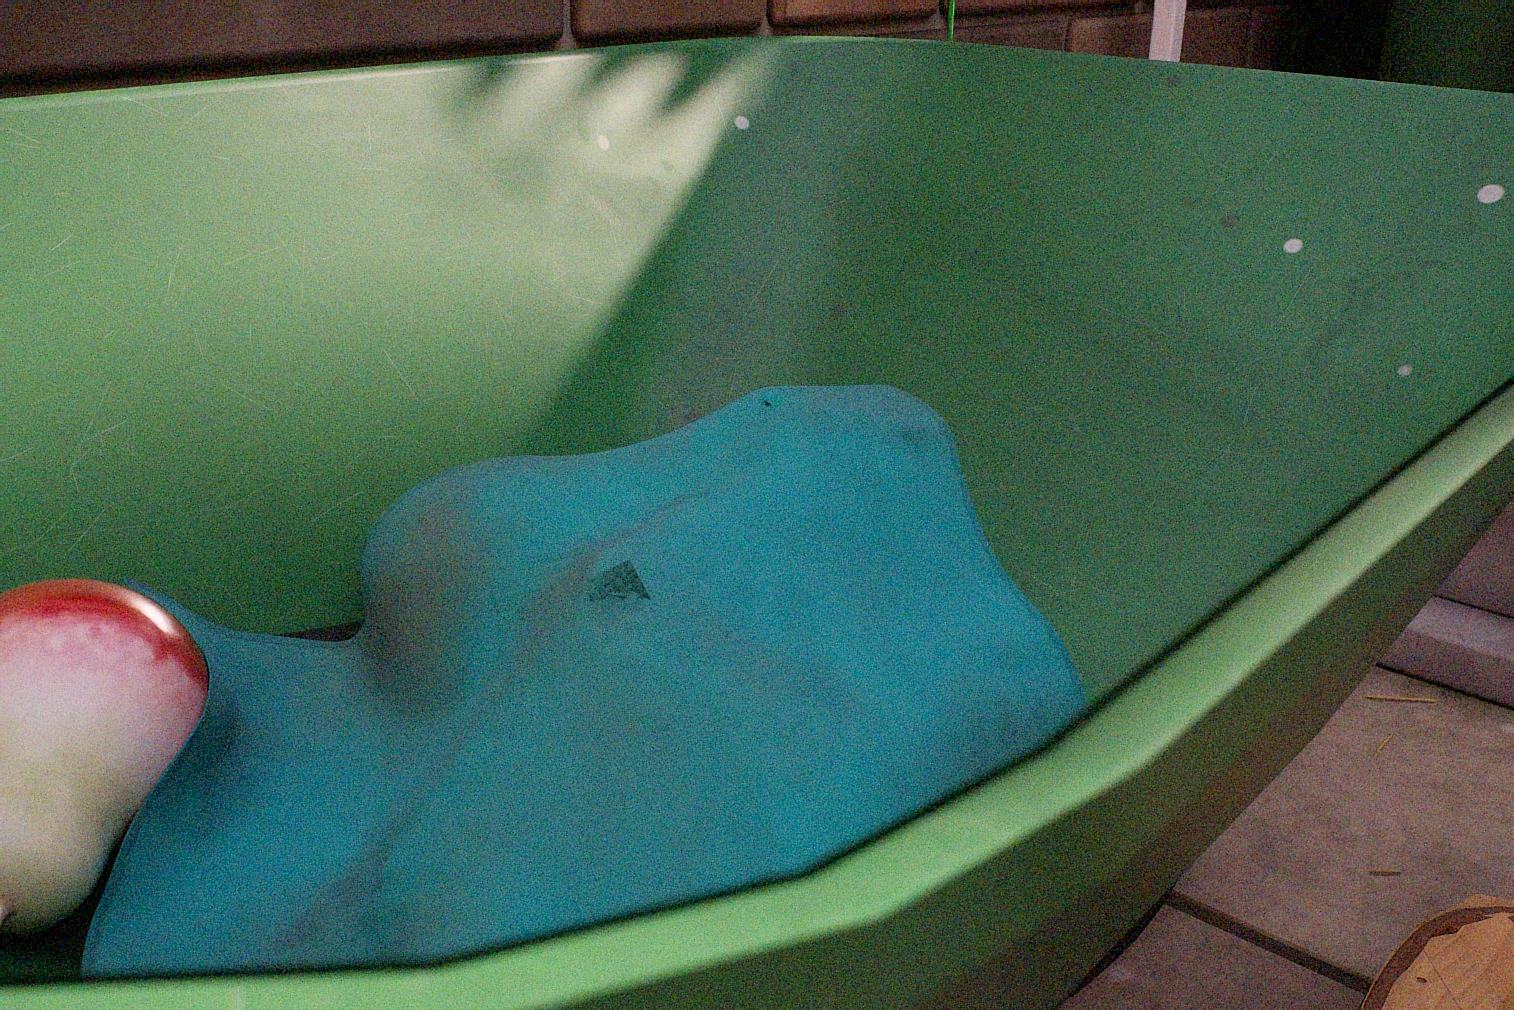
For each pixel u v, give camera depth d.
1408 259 0.756
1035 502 0.772
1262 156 0.826
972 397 0.822
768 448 0.616
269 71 0.804
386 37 0.840
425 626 0.625
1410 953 0.855
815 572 0.579
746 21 1.050
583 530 0.615
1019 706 0.575
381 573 0.642
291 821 0.575
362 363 0.736
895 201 0.920
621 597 0.526
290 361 0.708
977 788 0.175
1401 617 0.537
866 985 0.146
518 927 0.464
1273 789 1.243
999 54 0.953
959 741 0.547
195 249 0.681
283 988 0.135
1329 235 0.782
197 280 0.680
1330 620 0.212
